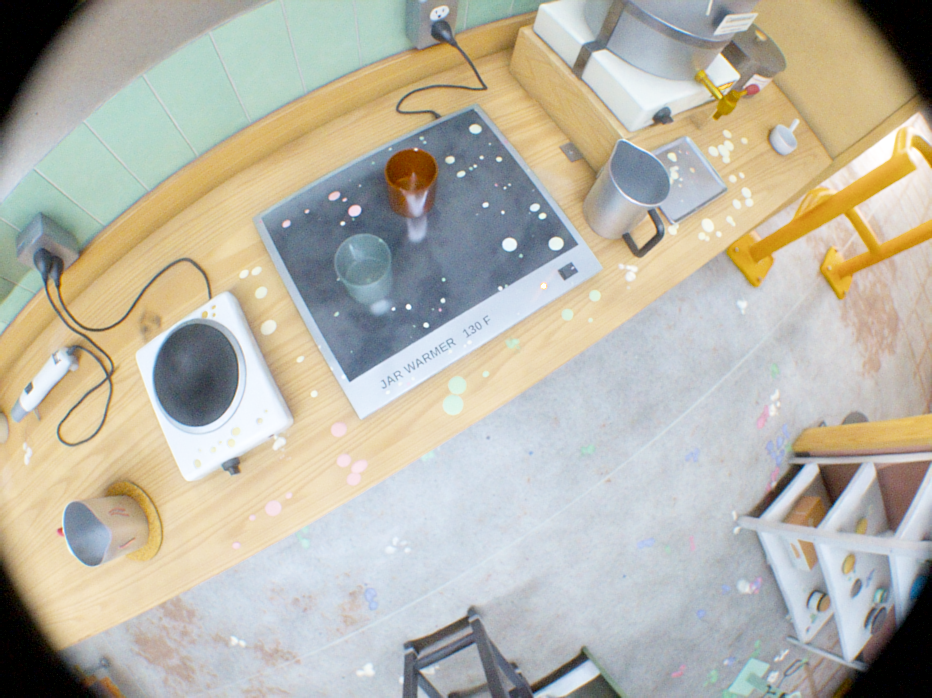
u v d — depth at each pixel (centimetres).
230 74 55.6
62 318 50.7
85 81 36.5
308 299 71.2
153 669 127.4
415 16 62.9
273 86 64.2
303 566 147.4
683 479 166.1
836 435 147.7
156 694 124.1
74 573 58.3
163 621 134.2
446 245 74.9
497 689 91.2
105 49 34.9
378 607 147.2
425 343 72.0
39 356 65.6
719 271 184.3
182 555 63.3
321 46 62.1
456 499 157.5
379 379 70.3
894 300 199.3
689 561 160.1
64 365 61.4
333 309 71.3
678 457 167.5
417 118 81.8
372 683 140.3
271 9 48.7
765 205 87.1
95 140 46.3
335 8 55.7
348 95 76.0
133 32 36.2
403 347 71.3
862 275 197.7
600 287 78.8
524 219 77.0
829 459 146.1
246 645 137.6
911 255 210.9
